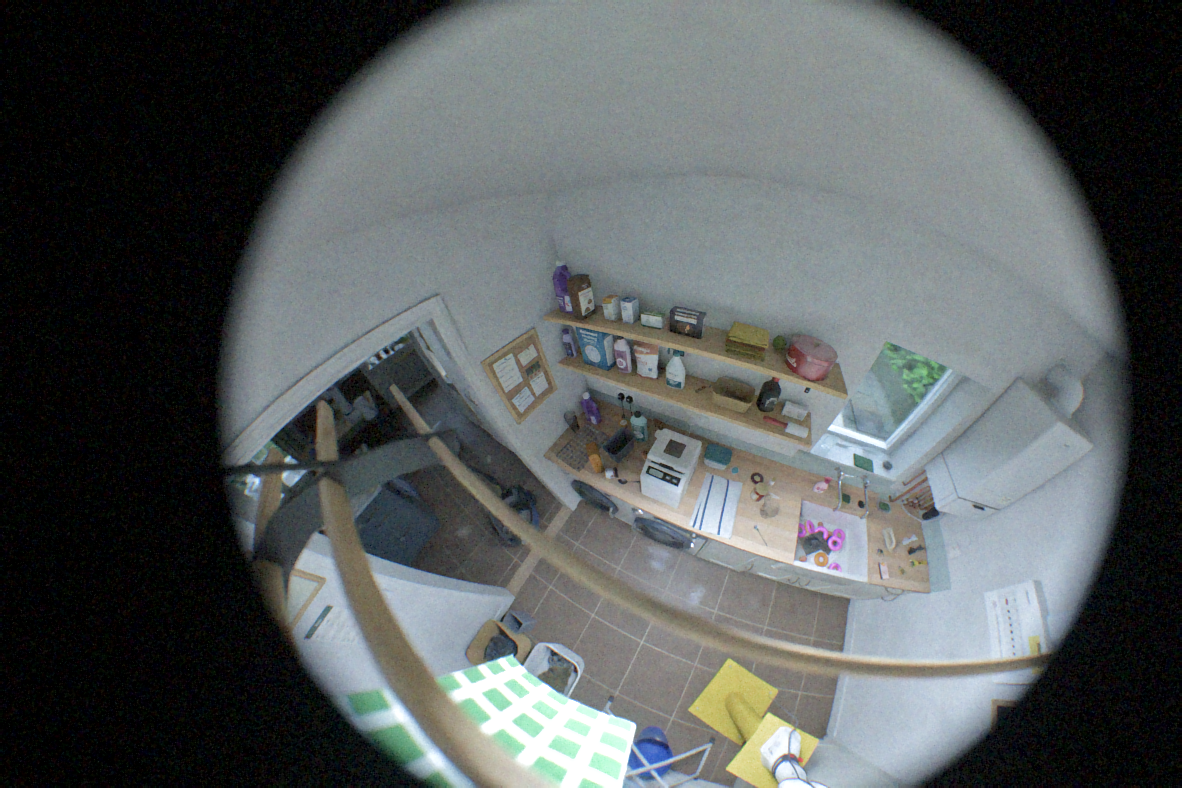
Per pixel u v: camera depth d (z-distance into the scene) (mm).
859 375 861
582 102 148
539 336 1178
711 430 1511
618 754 109
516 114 140
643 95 147
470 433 2580
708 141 293
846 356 841
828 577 1038
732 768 354
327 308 272
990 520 588
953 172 118
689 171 572
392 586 504
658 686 1028
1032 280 241
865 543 1097
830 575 999
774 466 1478
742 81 112
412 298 523
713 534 1163
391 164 119
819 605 1412
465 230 601
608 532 1911
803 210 583
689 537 1385
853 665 86
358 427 1654
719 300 934
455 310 698
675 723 825
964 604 511
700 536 1256
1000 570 419
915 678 65
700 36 62
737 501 1283
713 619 1408
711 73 105
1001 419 510
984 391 588
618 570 1673
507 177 406
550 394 1384
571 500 1939
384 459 156
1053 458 296
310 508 75
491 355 920
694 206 711
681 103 165
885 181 258
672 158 425
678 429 1633
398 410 2749
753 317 921
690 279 920
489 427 2126
